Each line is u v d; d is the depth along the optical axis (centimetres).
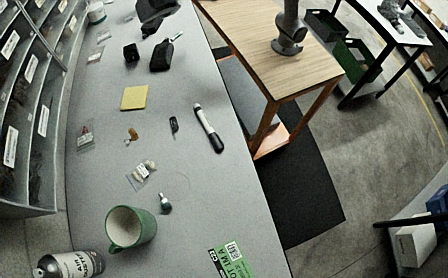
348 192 126.9
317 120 150.3
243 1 81.1
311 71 63.4
